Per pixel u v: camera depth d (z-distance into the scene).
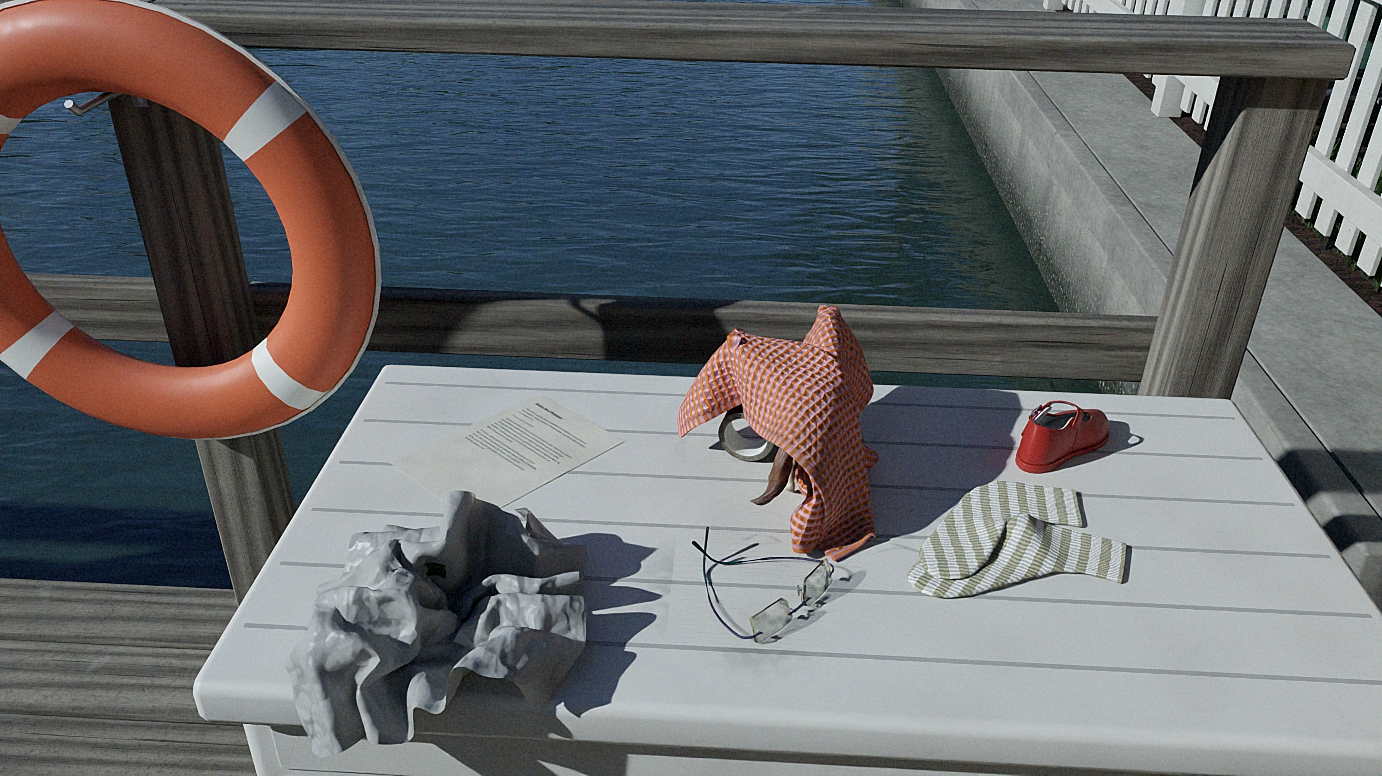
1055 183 4.151
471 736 0.958
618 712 0.903
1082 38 1.206
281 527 1.683
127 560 2.758
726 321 1.533
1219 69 1.212
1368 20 2.939
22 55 1.200
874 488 1.168
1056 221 4.116
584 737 0.916
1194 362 1.426
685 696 0.911
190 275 1.441
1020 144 4.706
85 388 1.420
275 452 1.650
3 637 1.744
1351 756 0.880
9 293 1.370
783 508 1.135
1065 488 1.164
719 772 0.965
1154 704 0.912
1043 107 4.352
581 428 1.258
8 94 1.228
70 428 3.271
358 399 3.439
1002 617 0.999
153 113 1.331
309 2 1.298
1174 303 1.433
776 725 0.898
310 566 1.045
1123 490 1.172
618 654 0.951
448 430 1.252
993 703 0.910
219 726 1.590
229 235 1.473
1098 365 1.536
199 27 1.205
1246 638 0.981
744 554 1.070
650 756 0.959
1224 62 1.208
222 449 1.582
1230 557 1.078
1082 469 1.205
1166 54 1.207
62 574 2.709
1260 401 2.427
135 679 1.665
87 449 3.178
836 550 1.072
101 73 1.208
